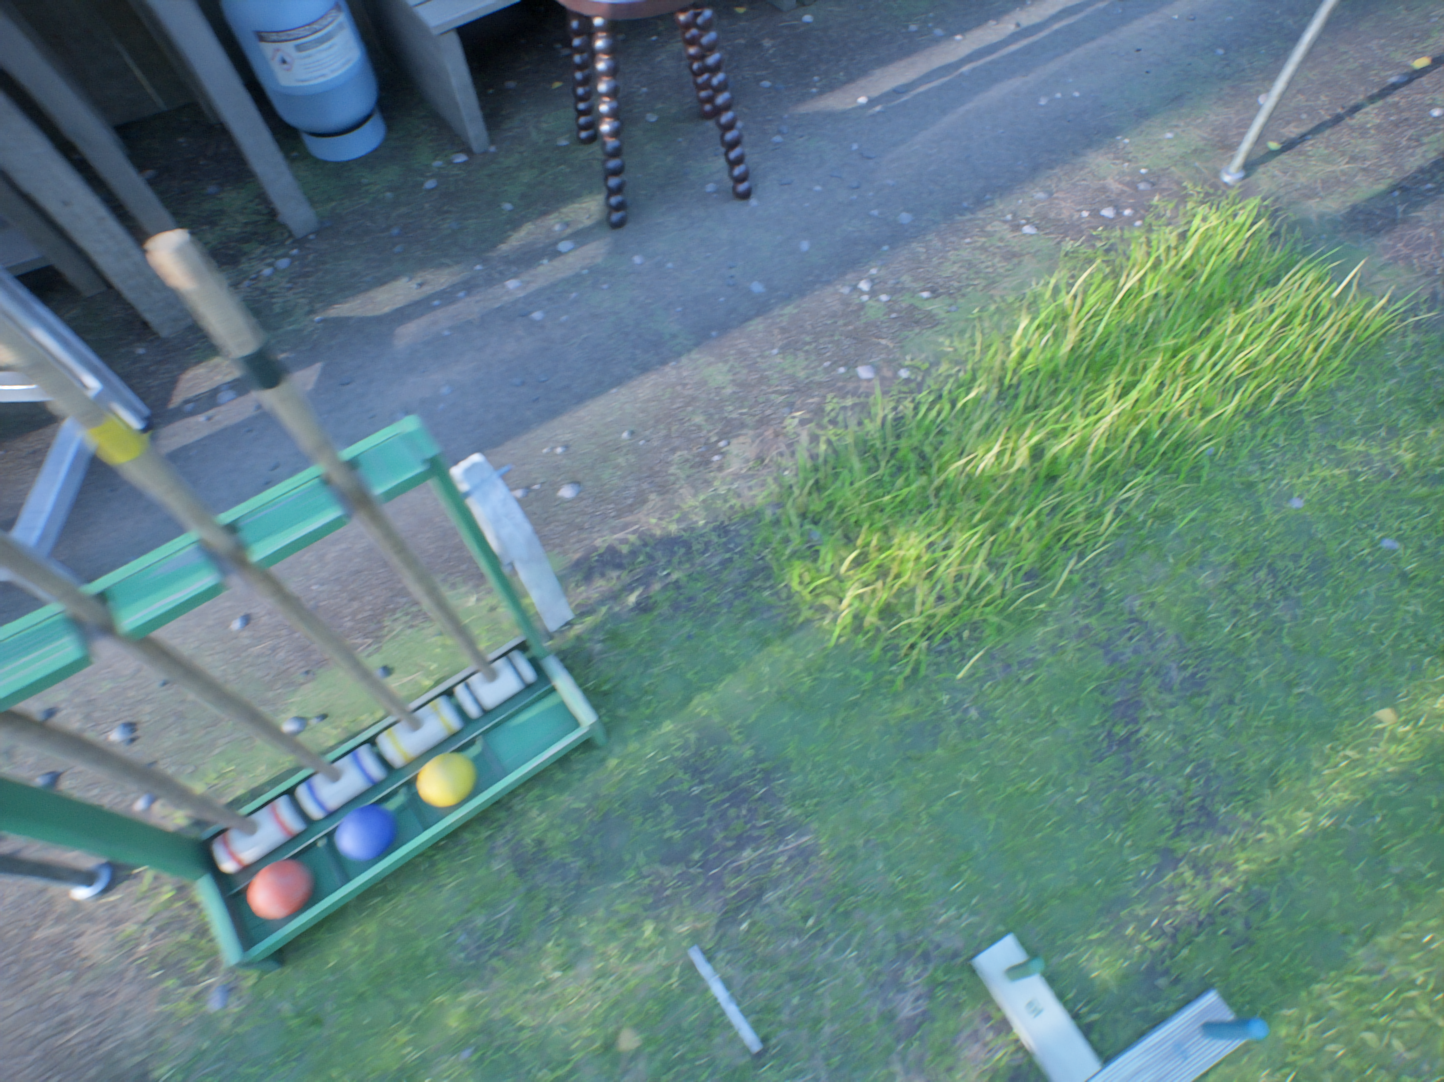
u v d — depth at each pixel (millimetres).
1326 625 1413
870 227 1902
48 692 1438
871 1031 1158
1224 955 1187
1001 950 1182
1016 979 1131
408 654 1447
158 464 733
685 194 1975
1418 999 1164
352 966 1207
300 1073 1159
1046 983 1178
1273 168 1943
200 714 1408
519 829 1301
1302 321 1726
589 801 1317
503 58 2248
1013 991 1158
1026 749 1333
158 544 1568
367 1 2125
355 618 1483
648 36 2273
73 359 1508
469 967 1213
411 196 2002
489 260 1894
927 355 1721
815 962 1201
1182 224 1870
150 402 1730
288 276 1890
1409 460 1548
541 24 2315
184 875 1146
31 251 1780
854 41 2231
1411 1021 1153
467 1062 1157
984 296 1791
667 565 1511
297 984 1210
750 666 1413
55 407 654
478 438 1661
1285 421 1612
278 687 1426
